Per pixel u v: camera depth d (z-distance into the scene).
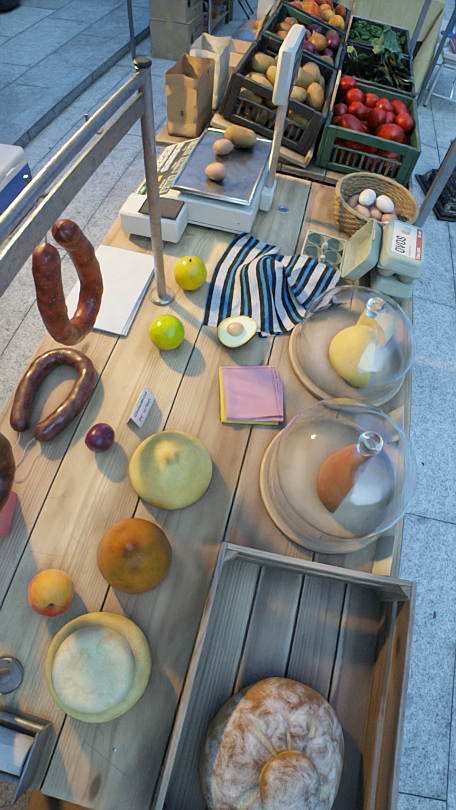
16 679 0.550
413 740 1.182
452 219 2.501
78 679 0.469
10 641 0.579
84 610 0.614
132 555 0.537
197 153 1.036
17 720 0.511
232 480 0.742
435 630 1.360
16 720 0.511
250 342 0.890
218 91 1.310
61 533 0.668
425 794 1.109
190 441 0.712
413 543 1.512
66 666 0.474
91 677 0.472
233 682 0.577
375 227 0.929
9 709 0.531
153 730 0.541
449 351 1.981
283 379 0.853
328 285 0.961
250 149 1.067
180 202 0.962
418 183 2.697
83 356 0.797
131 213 0.943
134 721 0.545
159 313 0.906
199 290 0.948
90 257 0.574
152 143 0.596
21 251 0.376
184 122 1.227
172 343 0.819
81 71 2.927
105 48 3.185
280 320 0.925
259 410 0.803
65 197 0.423
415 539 1.520
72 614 0.609
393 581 0.565
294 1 1.569
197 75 1.219
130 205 0.955
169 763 0.436
